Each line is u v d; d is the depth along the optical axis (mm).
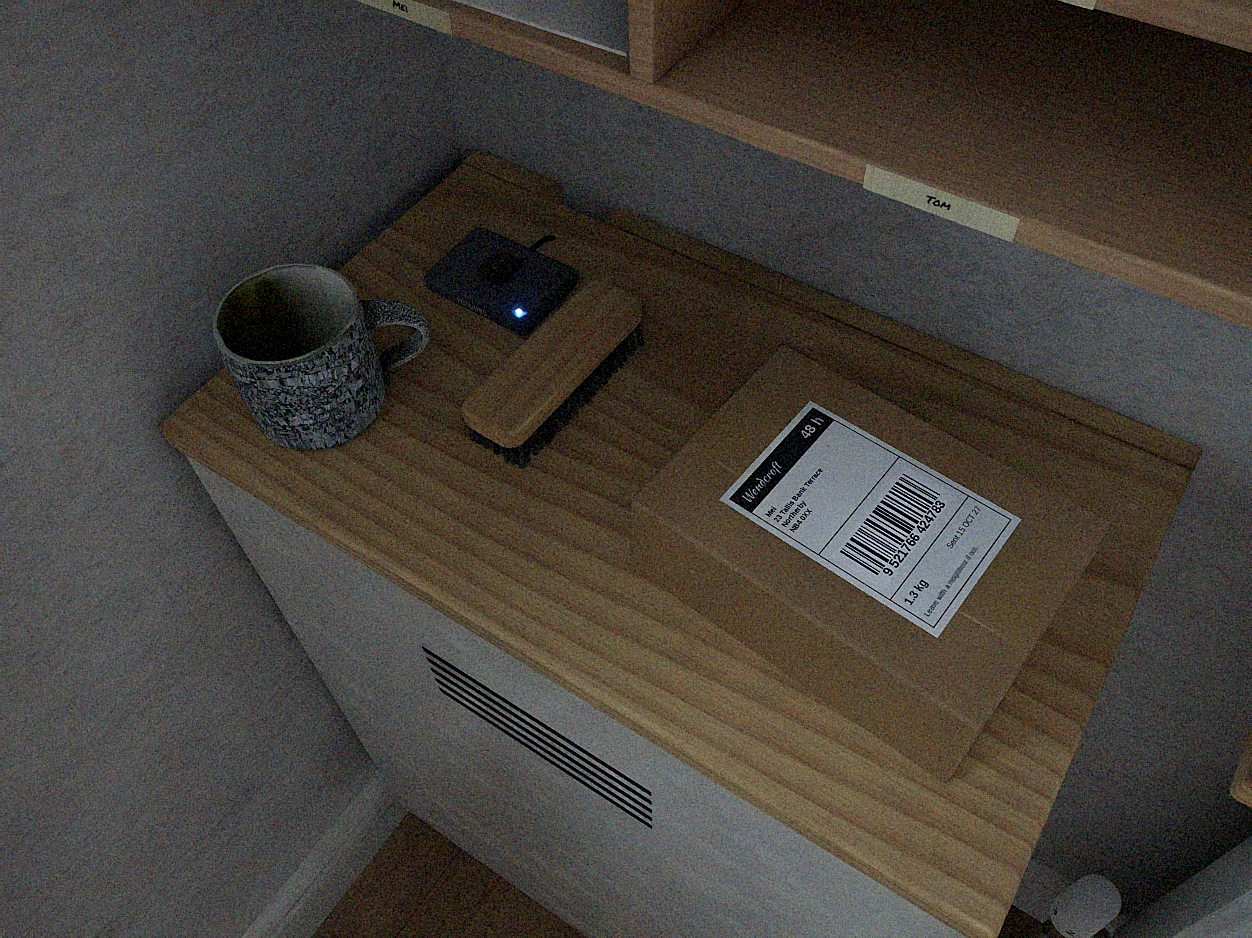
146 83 579
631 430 652
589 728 607
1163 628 768
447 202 789
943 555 510
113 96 566
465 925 1232
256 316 643
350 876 1250
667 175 731
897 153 395
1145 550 591
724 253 747
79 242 587
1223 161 387
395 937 1226
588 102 725
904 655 480
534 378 632
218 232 669
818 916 611
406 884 1262
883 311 705
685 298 721
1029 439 640
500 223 773
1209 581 709
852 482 538
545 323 660
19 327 578
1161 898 968
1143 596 757
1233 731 805
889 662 478
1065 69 425
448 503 622
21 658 684
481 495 625
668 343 696
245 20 617
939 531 518
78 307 605
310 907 1192
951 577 503
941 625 487
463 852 1283
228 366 600
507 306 698
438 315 717
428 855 1282
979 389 665
